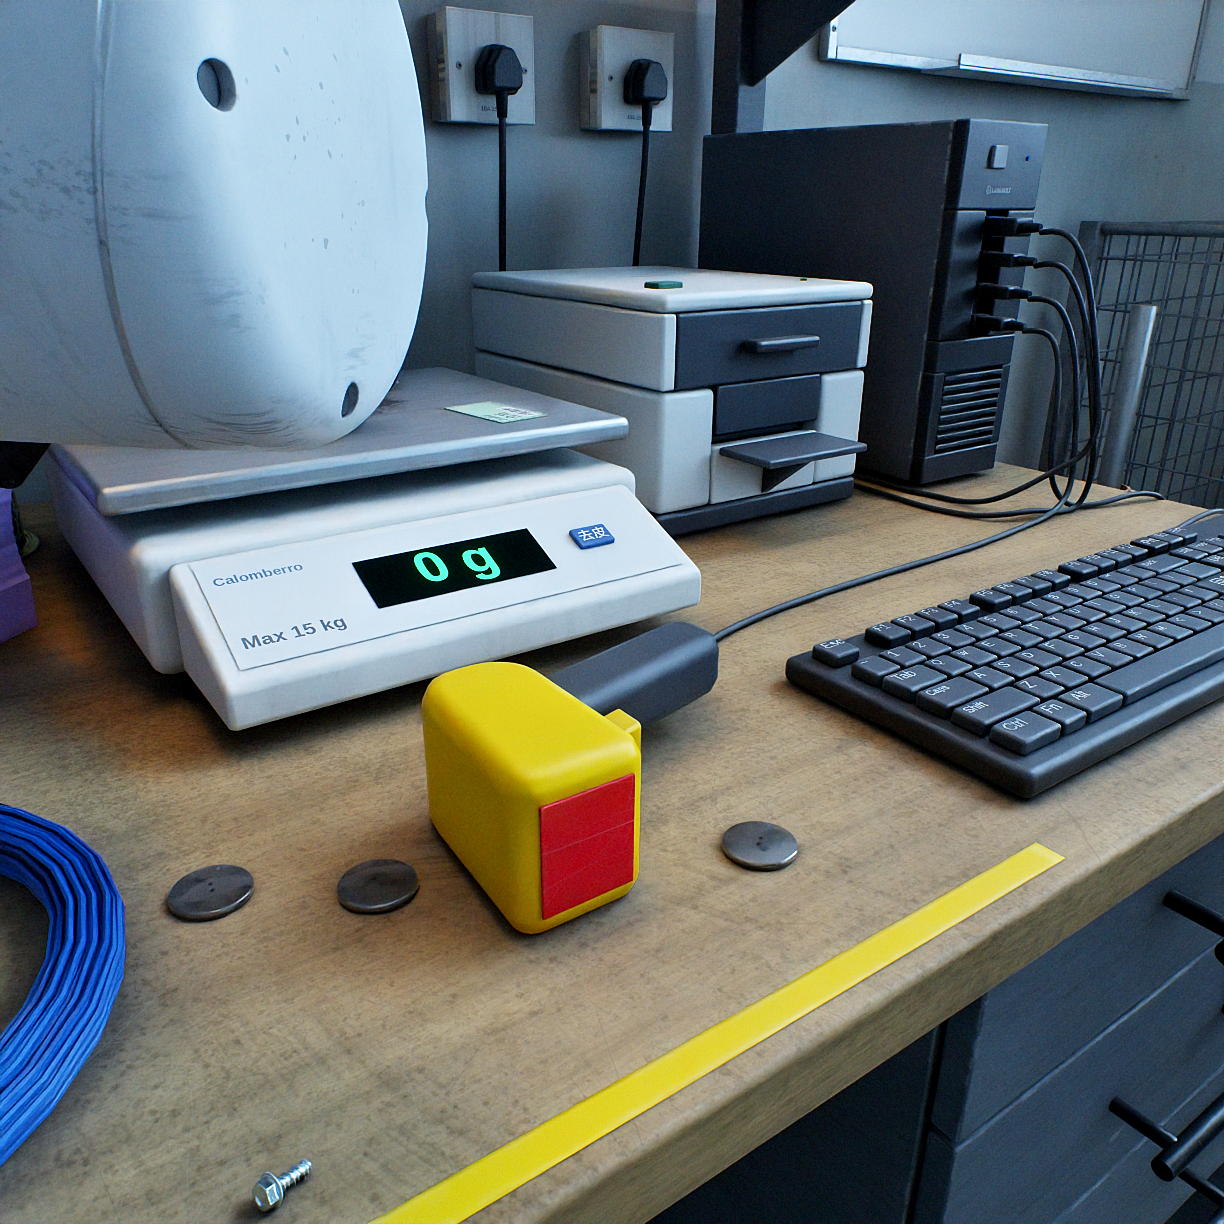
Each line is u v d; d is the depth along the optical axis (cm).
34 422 16.8
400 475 58.6
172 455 51.4
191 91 12.9
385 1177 24.9
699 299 65.7
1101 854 37.3
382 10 17.9
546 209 99.9
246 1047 28.7
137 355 14.7
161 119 12.8
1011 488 85.3
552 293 74.2
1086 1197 59.0
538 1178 24.9
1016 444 159.7
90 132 12.7
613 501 57.8
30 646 54.3
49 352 14.9
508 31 88.1
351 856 37.0
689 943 32.8
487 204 96.2
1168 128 156.4
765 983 31.1
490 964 31.8
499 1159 25.3
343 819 39.2
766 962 32.0
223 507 52.3
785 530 74.1
